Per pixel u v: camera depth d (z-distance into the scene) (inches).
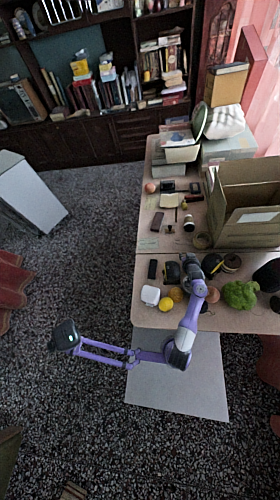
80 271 70.89
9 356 57.49
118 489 38.79
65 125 89.50
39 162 110.34
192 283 20.60
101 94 88.32
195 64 78.59
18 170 60.21
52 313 63.15
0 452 37.73
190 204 42.54
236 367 46.95
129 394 30.30
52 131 92.58
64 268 72.89
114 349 24.34
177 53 70.97
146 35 71.30
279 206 22.07
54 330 19.77
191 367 30.98
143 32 70.63
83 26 64.10
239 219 25.39
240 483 36.67
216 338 32.74
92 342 24.73
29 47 75.81
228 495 36.09
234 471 37.64
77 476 40.79
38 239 84.33
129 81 75.90
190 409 28.08
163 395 29.53
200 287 19.58
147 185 44.29
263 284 27.70
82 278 69.00
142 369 31.94
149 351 30.73
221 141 42.32
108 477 39.97
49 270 73.53
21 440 42.92
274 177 30.13
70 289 67.22
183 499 36.70
